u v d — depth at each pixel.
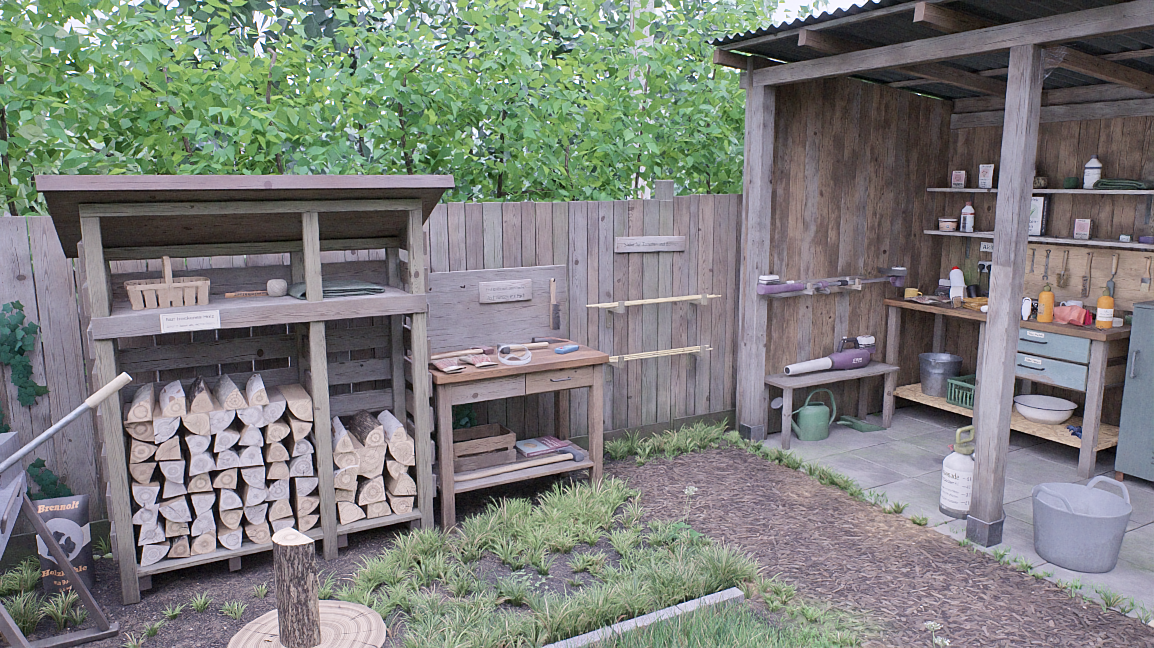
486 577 3.352
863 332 5.586
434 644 2.764
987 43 3.458
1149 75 4.371
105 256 3.313
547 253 4.517
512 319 4.310
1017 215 3.406
